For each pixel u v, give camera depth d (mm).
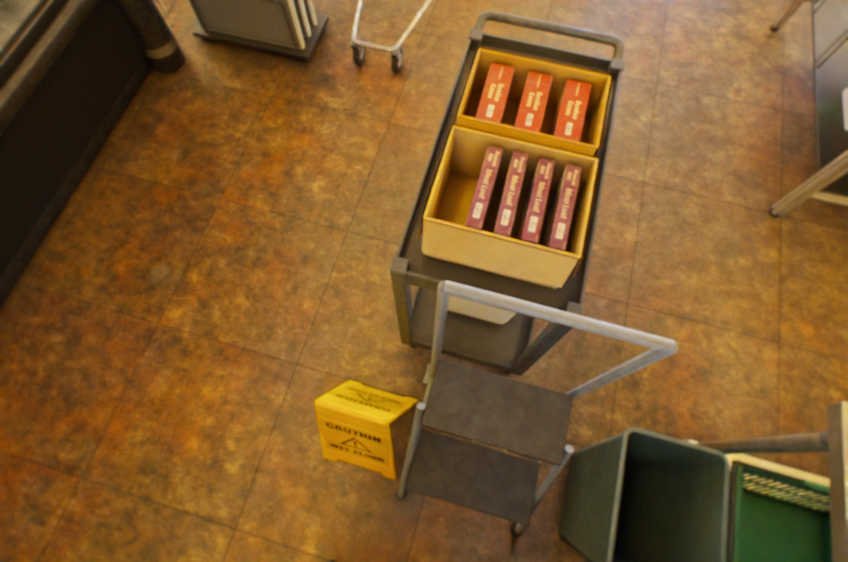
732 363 1905
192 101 2383
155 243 2100
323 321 1970
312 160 2253
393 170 2232
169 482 1750
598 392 1865
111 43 2109
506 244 995
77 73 1984
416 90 2403
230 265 2061
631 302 1998
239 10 2293
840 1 2301
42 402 1854
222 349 1928
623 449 1242
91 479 1754
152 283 2032
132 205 2169
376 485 1746
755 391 1865
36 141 1891
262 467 1768
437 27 2560
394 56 2335
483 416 1351
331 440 1542
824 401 1852
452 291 891
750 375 1888
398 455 1784
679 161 2250
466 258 1080
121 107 2334
